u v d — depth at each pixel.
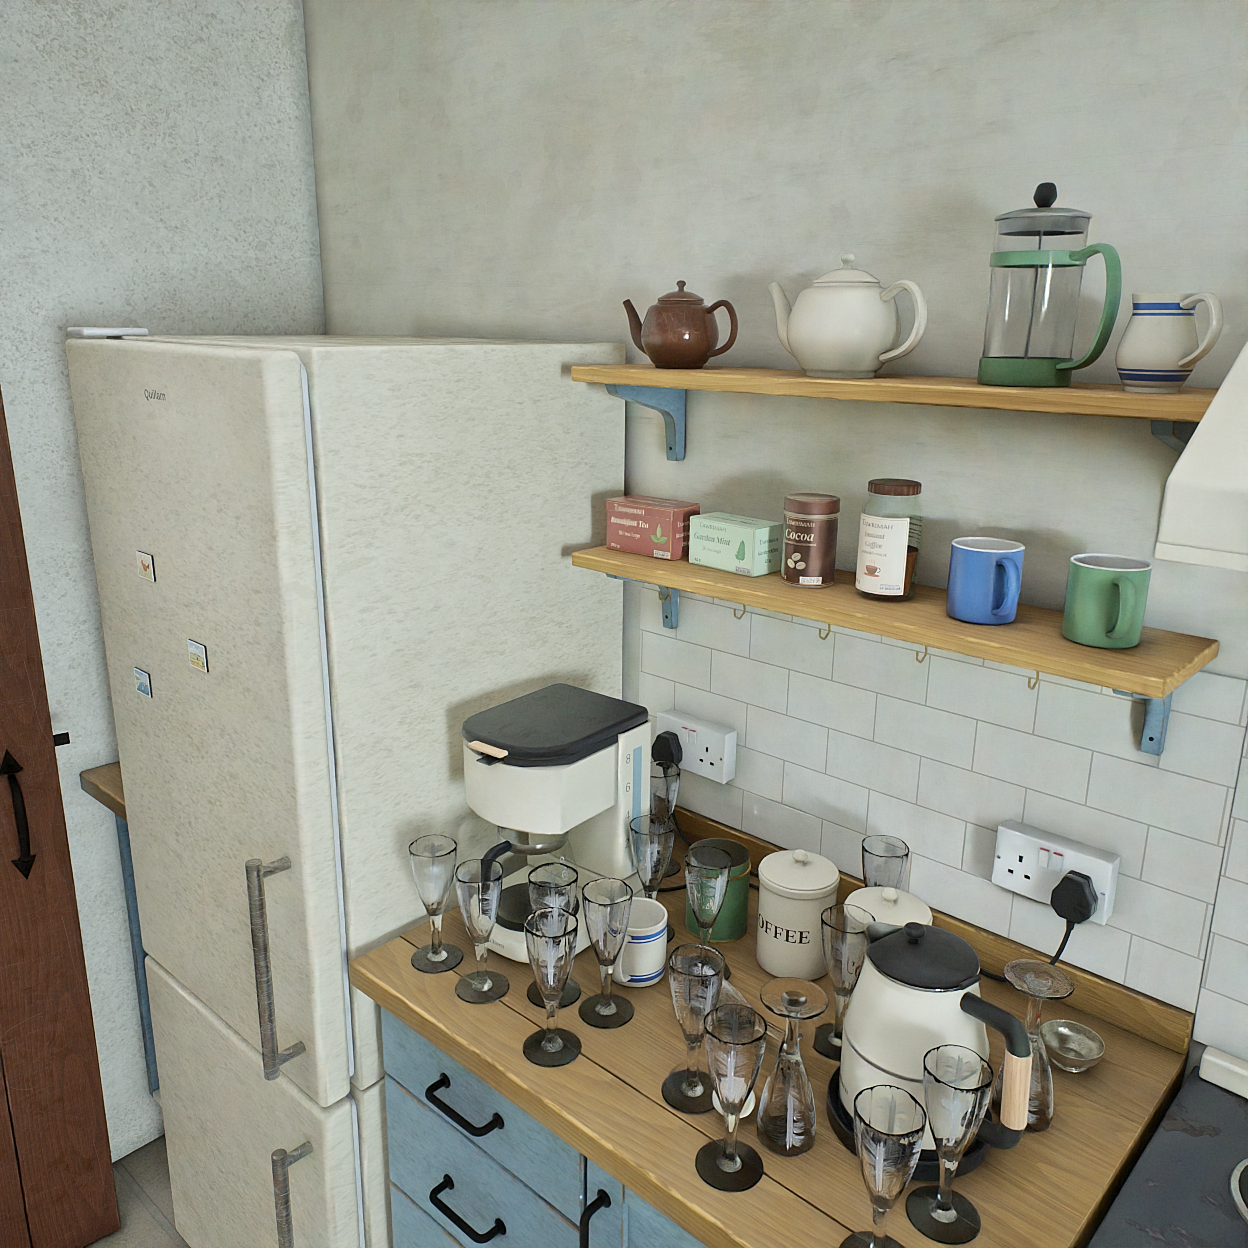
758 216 1.550
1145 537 1.276
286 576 1.361
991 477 1.389
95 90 1.928
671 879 1.751
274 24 2.142
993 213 1.323
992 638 1.236
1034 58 1.258
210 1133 1.910
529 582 1.680
